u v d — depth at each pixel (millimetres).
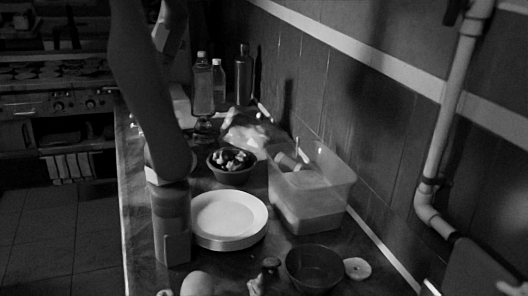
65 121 2499
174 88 2043
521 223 700
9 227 2445
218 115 1802
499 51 705
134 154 1480
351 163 1212
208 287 865
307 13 1382
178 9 966
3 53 2393
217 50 2665
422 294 936
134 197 1247
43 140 2283
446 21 687
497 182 737
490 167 748
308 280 974
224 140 1614
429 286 913
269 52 1763
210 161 1341
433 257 918
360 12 1087
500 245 745
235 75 1879
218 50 2637
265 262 986
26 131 2142
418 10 880
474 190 788
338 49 1218
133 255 1025
